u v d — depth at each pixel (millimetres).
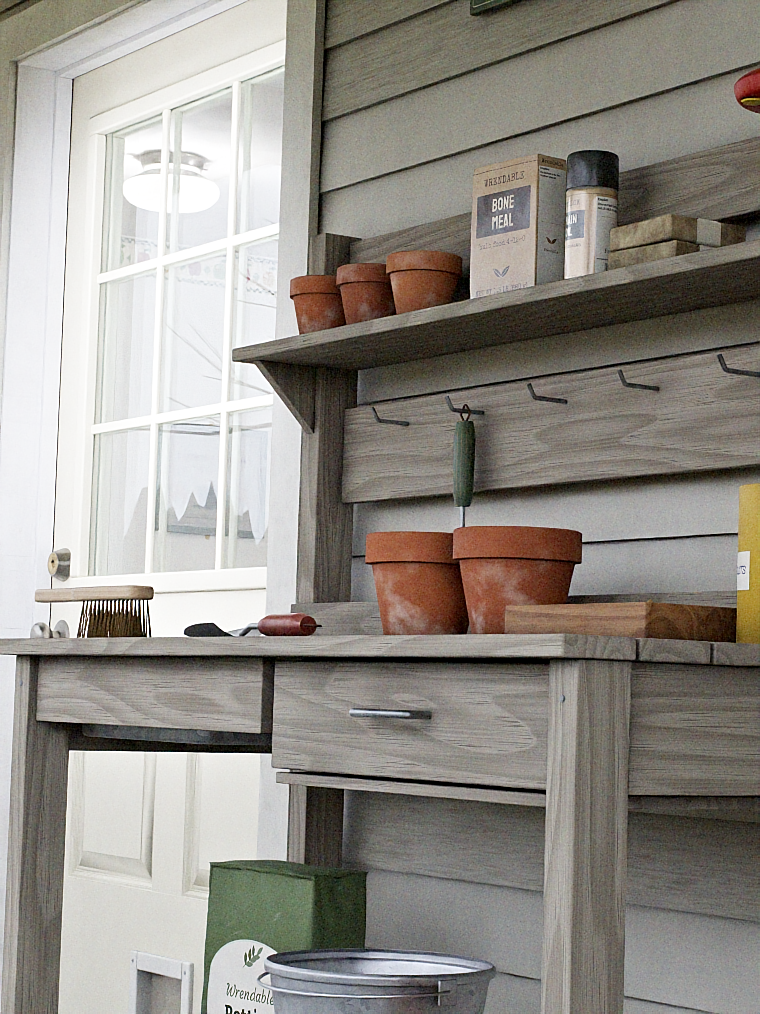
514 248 2991
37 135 4638
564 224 2993
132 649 2874
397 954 2957
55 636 4527
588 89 3110
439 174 3395
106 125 4517
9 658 4551
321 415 3451
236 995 3139
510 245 2998
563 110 3150
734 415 2766
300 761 2608
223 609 4038
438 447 3265
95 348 4530
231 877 3185
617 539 2991
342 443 3469
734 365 2772
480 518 3245
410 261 3153
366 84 3565
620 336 3019
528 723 2270
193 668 2822
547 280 2970
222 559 4072
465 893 3221
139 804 4244
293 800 3434
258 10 4083
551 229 2977
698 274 2631
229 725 2742
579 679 2193
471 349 3245
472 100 3336
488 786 2409
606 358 3036
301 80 3686
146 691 2916
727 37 2889
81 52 4522
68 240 4645
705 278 2654
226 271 4121
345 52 3633
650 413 2893
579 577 3059
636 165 3015
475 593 2794
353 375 3486
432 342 3193
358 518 3503
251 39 4096
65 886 4460
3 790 4531
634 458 2912
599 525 3026
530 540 2758
